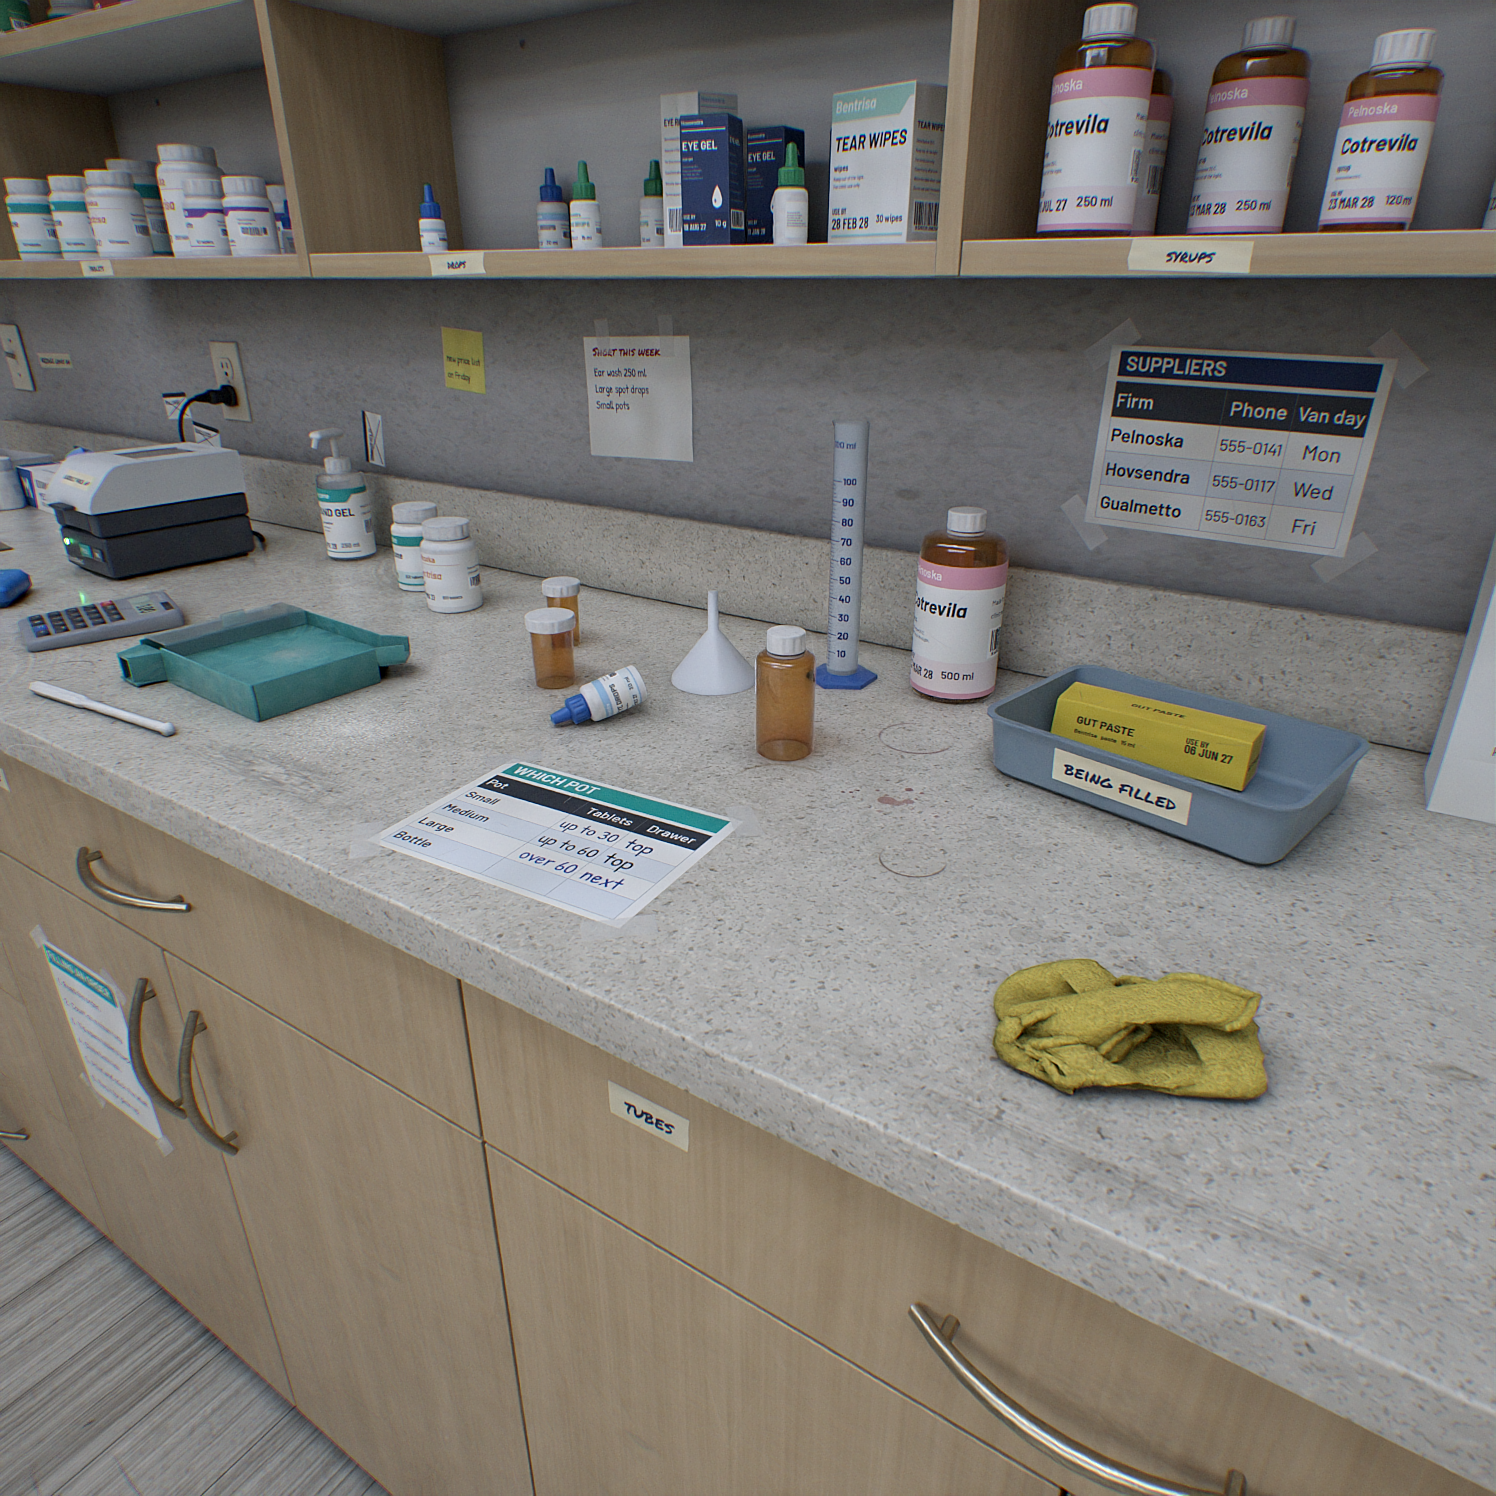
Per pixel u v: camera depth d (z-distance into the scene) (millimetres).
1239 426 822
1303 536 825
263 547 1438
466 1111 684
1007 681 959
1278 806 624
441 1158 729
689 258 800
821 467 1044
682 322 1075
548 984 555
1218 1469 430
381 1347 932
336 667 911
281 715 880
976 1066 487
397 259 973
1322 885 634
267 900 738
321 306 1376
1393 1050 498
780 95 926
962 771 782
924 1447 536
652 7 963
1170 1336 419
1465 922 598
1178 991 483
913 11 841
